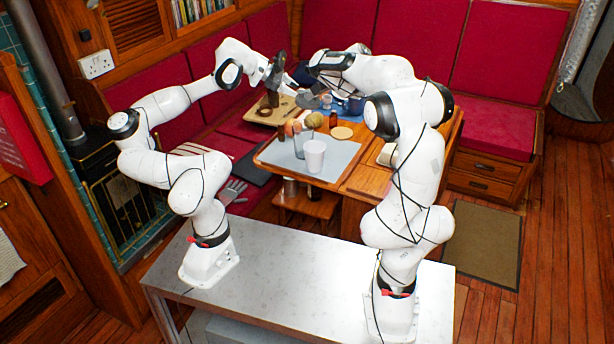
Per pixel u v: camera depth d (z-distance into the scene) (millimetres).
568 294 1975
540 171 2751
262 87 2799
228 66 1382
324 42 3024
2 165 1301
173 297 1326
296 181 1885
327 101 1927
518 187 2348
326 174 1560
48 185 1348
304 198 1924
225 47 1380
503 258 2142
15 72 1047
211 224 1266
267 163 1597
